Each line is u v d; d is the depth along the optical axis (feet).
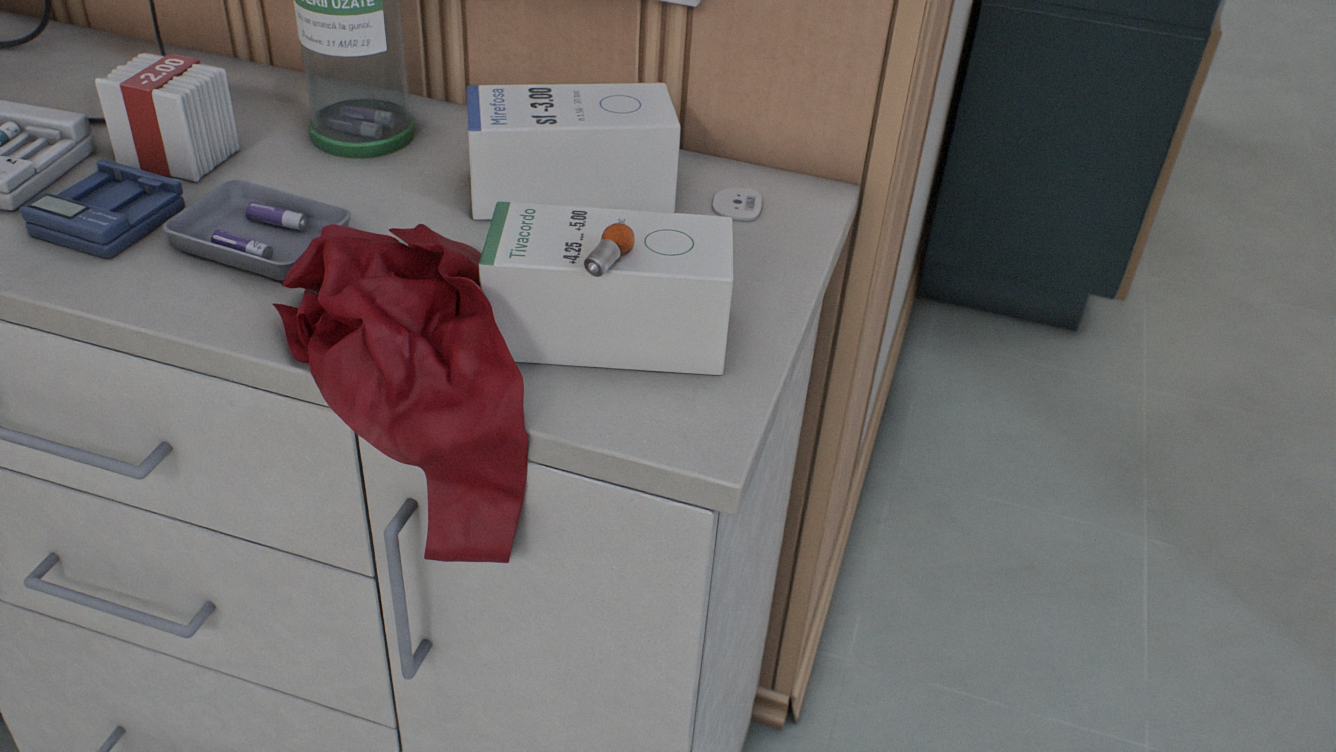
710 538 2.573
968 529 6.075
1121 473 6.482
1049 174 6.956
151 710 3.854
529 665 3.054
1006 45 6.597
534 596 2.879
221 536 3.147
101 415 2.996
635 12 3.400
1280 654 5.547
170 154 3.242
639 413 2.617
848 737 5.052
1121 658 5.473
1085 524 6.153
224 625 3.406
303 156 3.435
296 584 3.169
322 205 3.101
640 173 3.197
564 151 3.121
